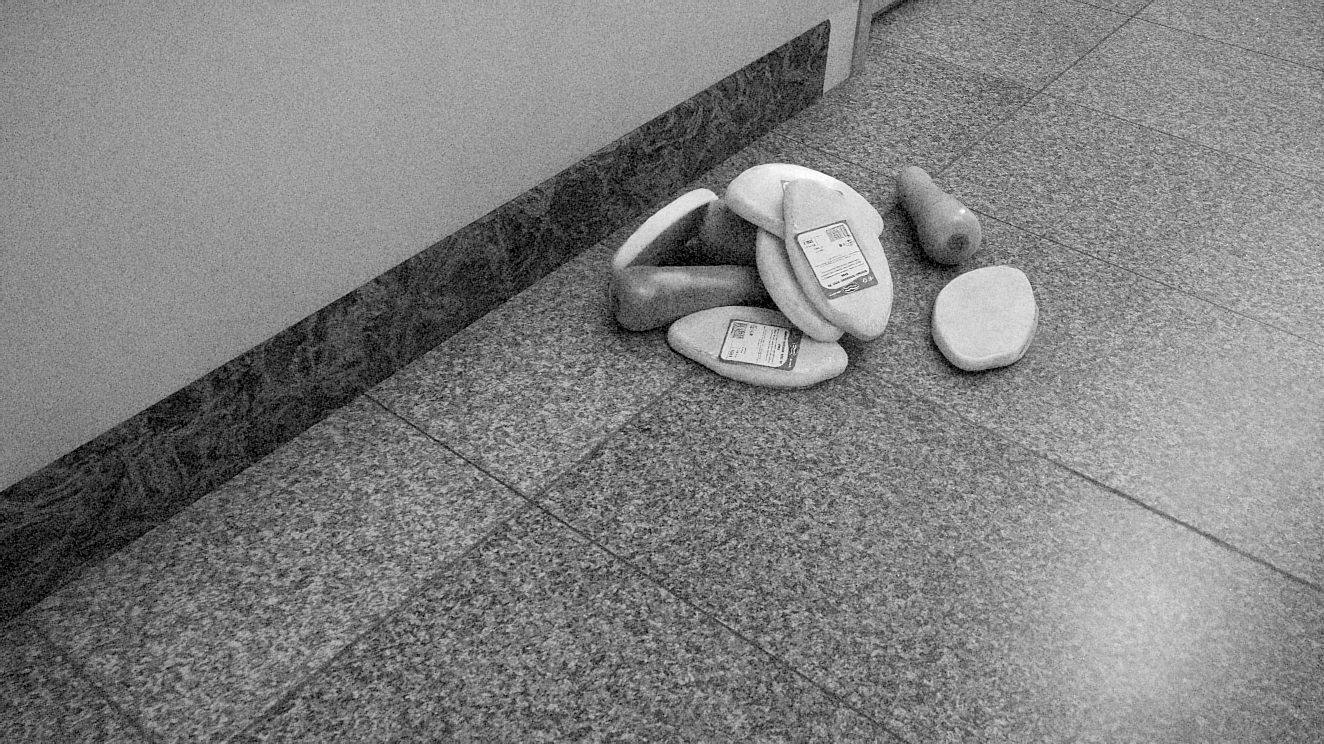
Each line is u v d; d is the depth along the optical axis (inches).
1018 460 37.26
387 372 39.49
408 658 30.96
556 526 34.65
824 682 30.69
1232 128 54.64
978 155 52.14
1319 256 46.59
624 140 44.81
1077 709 30.24
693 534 34.54
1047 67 59.15
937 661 31.28
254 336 34.48
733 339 40.50
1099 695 30.58
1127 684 30.86
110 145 28.35
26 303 28.34
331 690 30.15
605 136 44.00
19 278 27.93
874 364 40.77
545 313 42.56
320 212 34.49
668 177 48.23
